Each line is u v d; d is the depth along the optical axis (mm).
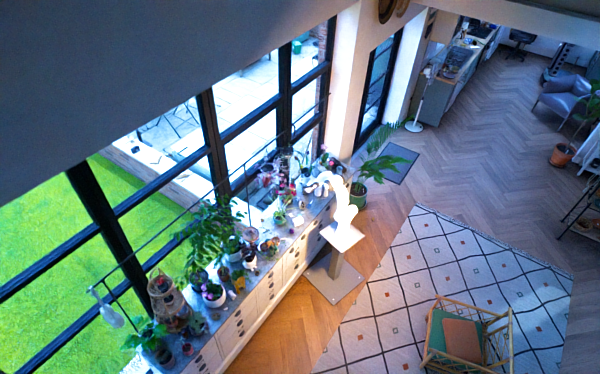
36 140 1456
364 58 3929
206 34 1951
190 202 4927
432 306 3941
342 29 3556
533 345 3927
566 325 4106
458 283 4414
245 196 5162
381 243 4784
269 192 5320
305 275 4388
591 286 4475
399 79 5956
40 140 1469
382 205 5253
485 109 7143
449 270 4537
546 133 6675
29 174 1491
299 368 3663
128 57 1632
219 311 3128
